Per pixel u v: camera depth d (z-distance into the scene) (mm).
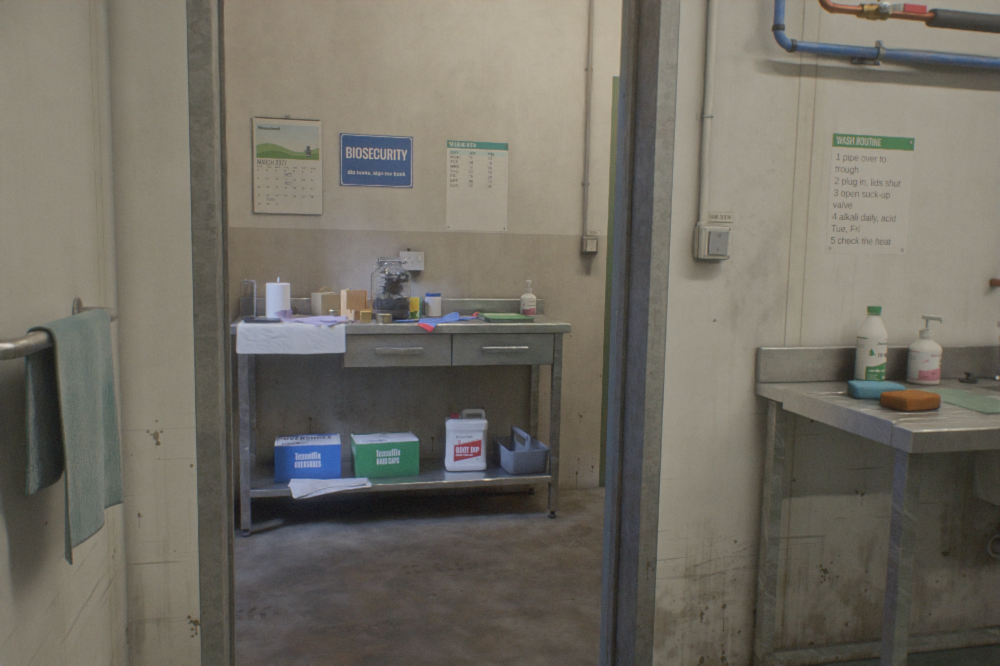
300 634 2523
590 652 2445
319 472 3494
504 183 3860
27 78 1151
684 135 1919
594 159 3949
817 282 2044
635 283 2024
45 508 1216
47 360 1078
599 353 4068
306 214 3669
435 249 3821
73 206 1370
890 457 2153
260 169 3596
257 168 3593
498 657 2405
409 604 2749
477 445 3678
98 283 1528
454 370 3907
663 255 1941
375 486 3450
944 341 2151
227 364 1865
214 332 1727
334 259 3720
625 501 2098
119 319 1681
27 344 940
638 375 2009
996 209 2142
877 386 1806
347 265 3736
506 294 3924
